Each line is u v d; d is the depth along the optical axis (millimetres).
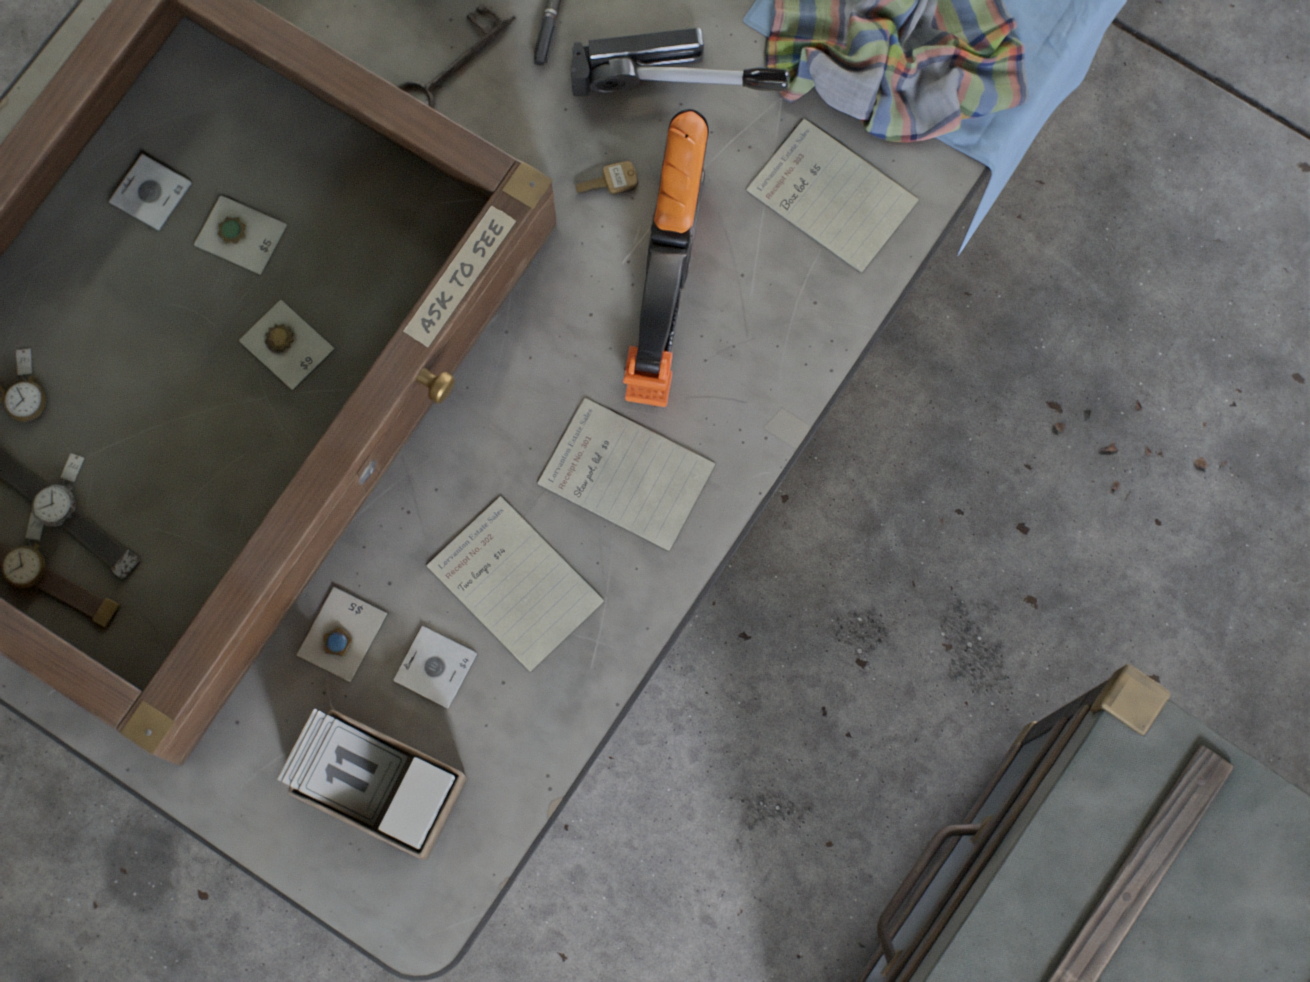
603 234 1731
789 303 1719
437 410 1693
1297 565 2426
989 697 2385
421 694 1634
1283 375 2482
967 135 1755
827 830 2347
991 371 2479
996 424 2464
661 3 1783
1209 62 2579
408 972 1586
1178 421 2467
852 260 1726
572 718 1634
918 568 2421
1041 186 2537
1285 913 1827
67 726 1628
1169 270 2513
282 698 1635
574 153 1749
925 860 2088
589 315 1714
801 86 1749
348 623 1648
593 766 2361
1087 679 2391
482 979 2303
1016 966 1814
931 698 2384
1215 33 2589
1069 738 1946
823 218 1735
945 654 2396
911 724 2377
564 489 1677
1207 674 2394
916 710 2380
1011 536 2431
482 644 1647
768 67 1716
